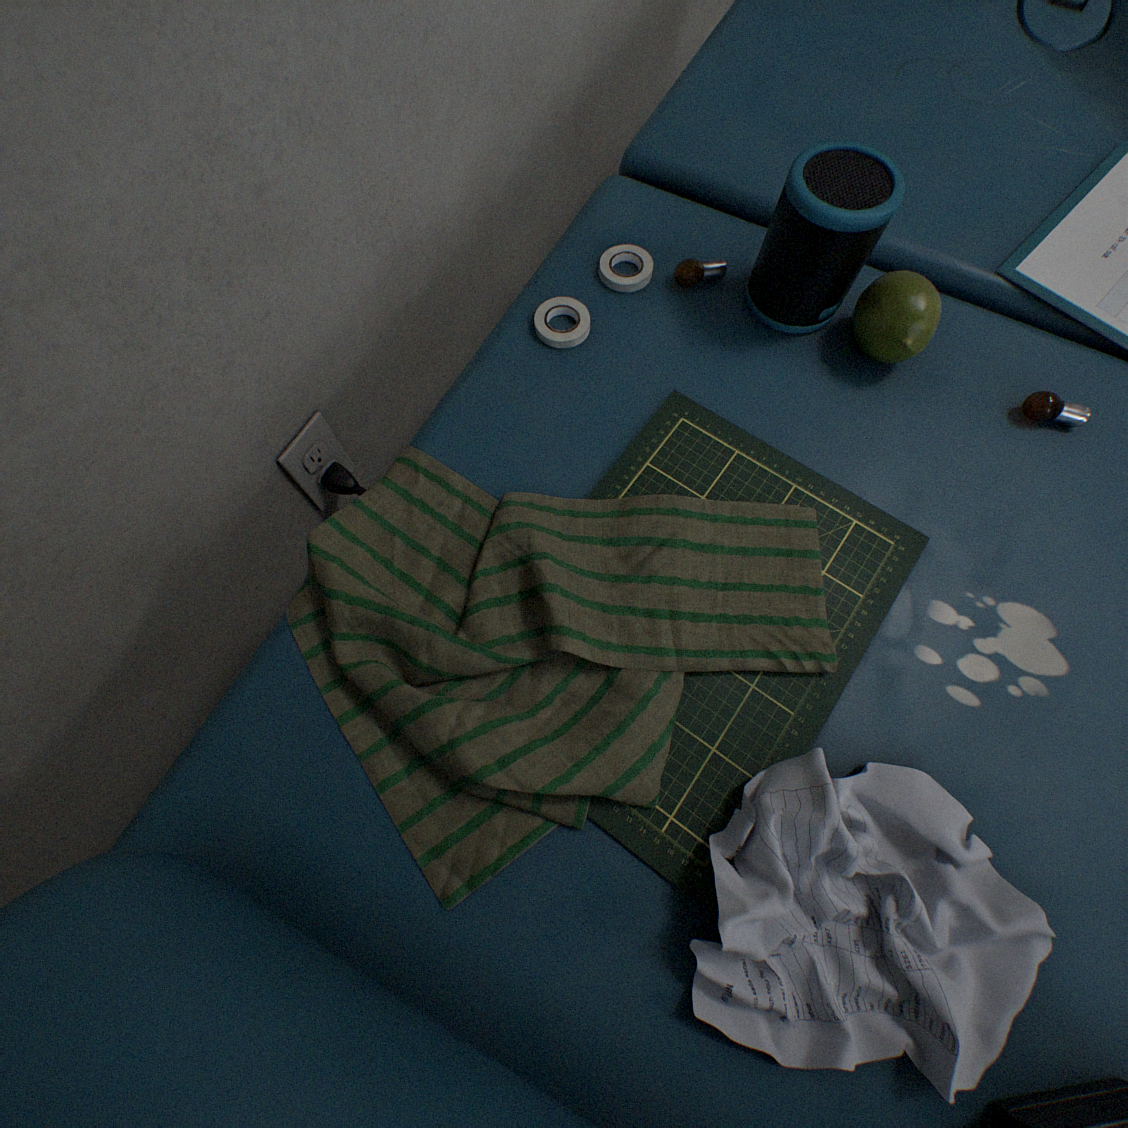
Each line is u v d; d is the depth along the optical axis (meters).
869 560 0.415
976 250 0.522
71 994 0.217
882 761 0.371
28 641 0.441
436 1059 0.246
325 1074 0.221
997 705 0.383
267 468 0.587
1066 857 0.351
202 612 0.599
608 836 0.357
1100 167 0.555
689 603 0.397
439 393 0.831
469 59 0.578
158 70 0.348
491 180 0.706
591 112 0.853
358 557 0.410
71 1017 0.212
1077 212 0.535
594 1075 0.315
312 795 0.366
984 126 0.579
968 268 0.517
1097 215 0.534
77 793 0.558
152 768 0.641
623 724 0.359
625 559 0.406
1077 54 0.618
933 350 0.484
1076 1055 0.317
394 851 0.354
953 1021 0.296
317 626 0.402
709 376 0.476
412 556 0.420
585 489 0.440
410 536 0.426
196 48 0.361
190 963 0.238
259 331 0.501
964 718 0.380
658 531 0.407
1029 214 0.537
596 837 0.356
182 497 0.509
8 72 0.292
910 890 0.322
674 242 0.527
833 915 0.327
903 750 0.373
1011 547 0.422
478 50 0.584
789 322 0.478
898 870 0.327
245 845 0.356
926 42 0.627
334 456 0.668
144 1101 0.201
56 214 0.336
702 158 0.566
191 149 0.385
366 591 0.385
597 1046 0.320
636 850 0.351
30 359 0.358
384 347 0.668
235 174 0.420
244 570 0.627
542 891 0.346
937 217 0.536
